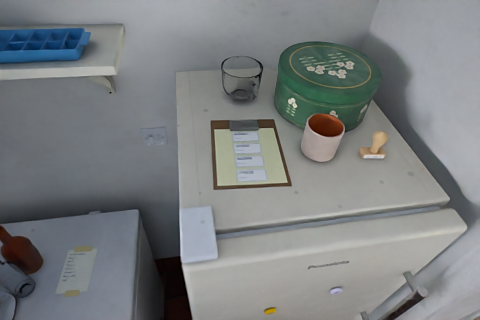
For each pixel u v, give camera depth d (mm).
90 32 702
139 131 1085
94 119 1015
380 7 889
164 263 1840
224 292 597
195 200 583
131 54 877
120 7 783
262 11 853
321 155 650
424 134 763
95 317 945
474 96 620
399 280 748
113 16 795
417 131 786
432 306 773
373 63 758
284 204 589
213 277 535
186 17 829
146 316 1197
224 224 551
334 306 817
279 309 747
